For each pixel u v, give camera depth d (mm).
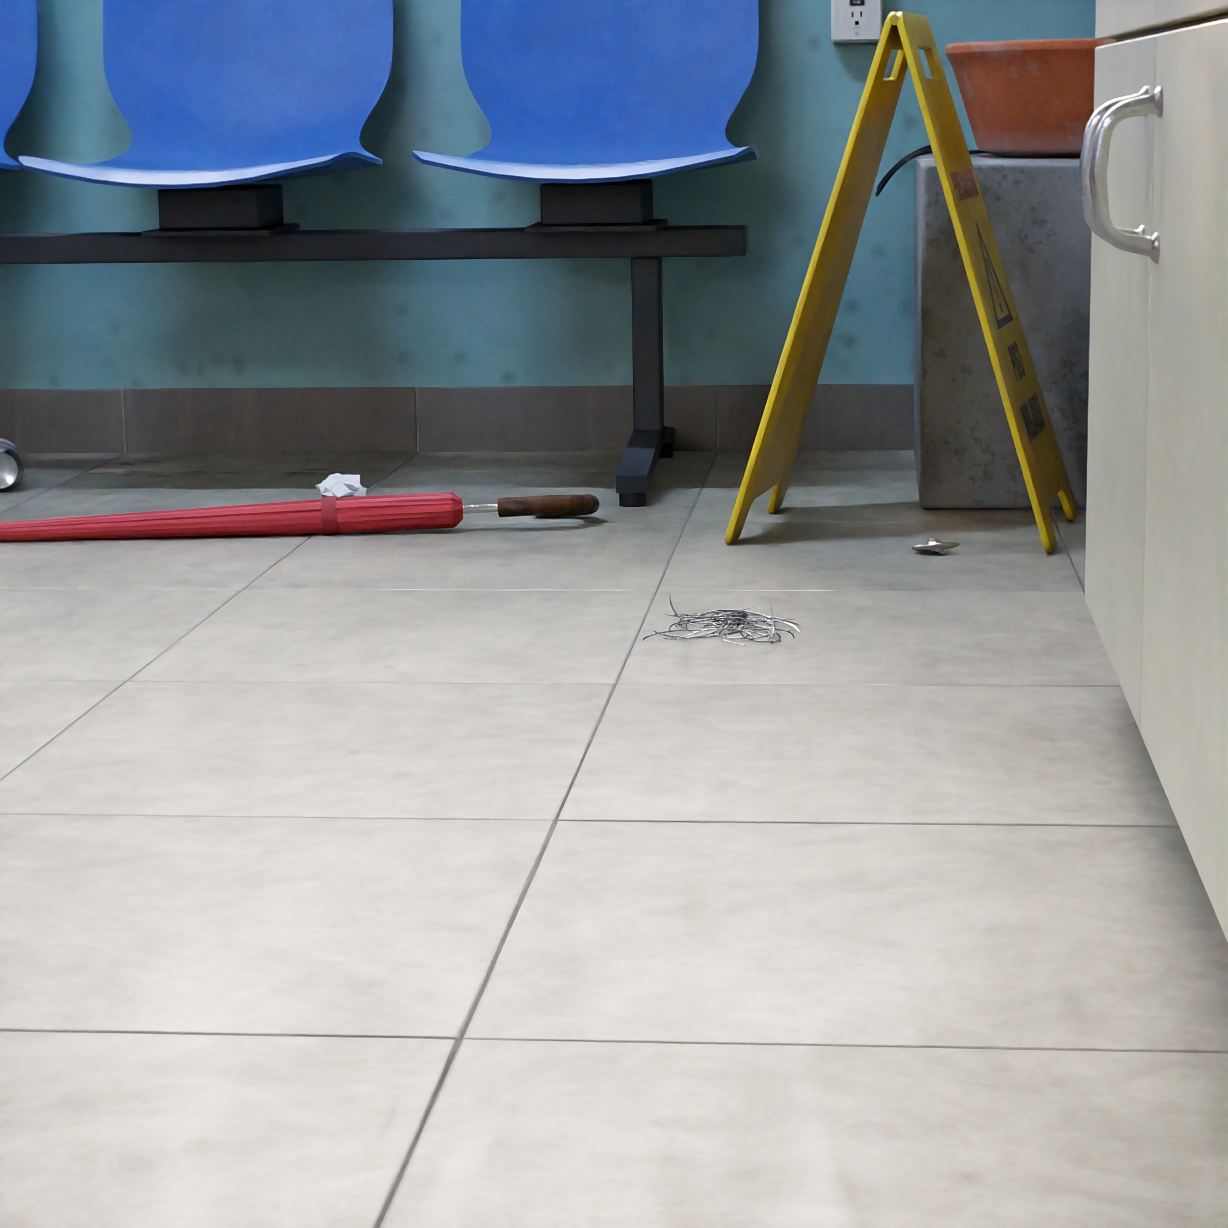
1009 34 3784
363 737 2199
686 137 3733
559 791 2017
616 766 2088
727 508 3391
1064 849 1840
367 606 2770
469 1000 1550
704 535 3184
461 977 1591
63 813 1977
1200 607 1514
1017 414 3019
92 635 2642
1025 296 3282
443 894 1758
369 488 3619
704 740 2168
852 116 3828
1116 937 1646
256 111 3812
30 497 3588
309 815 1960
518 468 3793
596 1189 1278
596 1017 1518
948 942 1642
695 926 1682
